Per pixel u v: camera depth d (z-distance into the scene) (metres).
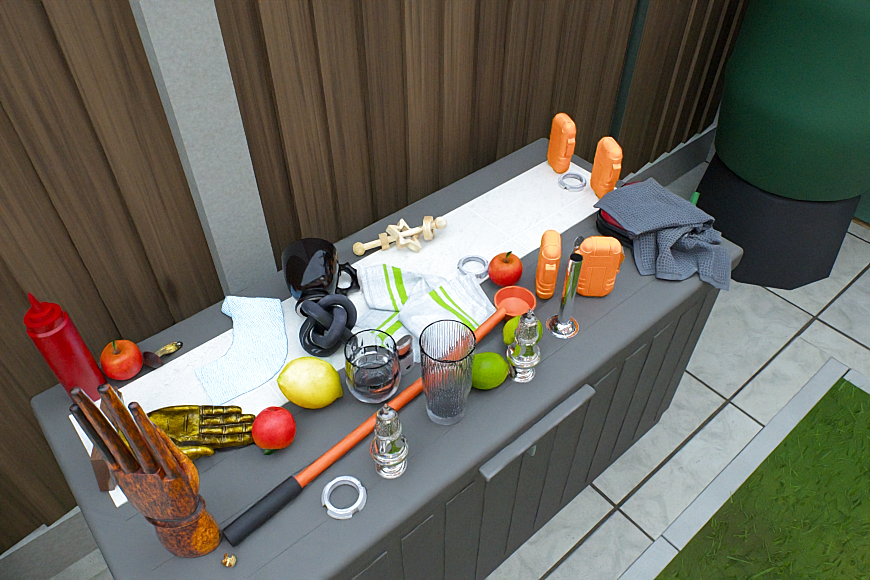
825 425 1.638
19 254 0.963
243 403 0.988
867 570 1.382
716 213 1.971
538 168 1.426
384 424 0.823
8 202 0.916
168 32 0.895
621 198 1.270
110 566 0.819
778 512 1.468
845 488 1.516
